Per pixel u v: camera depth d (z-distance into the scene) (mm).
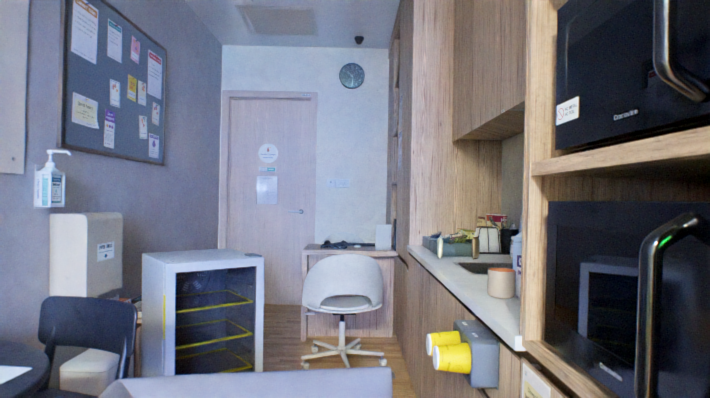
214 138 4378
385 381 1101
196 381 1014
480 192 2705
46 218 1965
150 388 986
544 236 885
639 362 466
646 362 460
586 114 711
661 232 461
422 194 2701
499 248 2344
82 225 1987
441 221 2703
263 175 4695
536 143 884
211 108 4263
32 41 1846
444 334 1173
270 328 3819
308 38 4328
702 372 445
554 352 814
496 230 2349
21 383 929
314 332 3641
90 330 1549
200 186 4003
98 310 1551
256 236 4653
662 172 706
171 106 3320
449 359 1053
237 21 3931
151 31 2954
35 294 1901
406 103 2989
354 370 1102
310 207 4571
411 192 2700
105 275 2148
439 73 2698
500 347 1028
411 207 2701
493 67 1911
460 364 1049
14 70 1741
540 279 886
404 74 3141
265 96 4559
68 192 2120
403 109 3164
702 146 443
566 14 782
